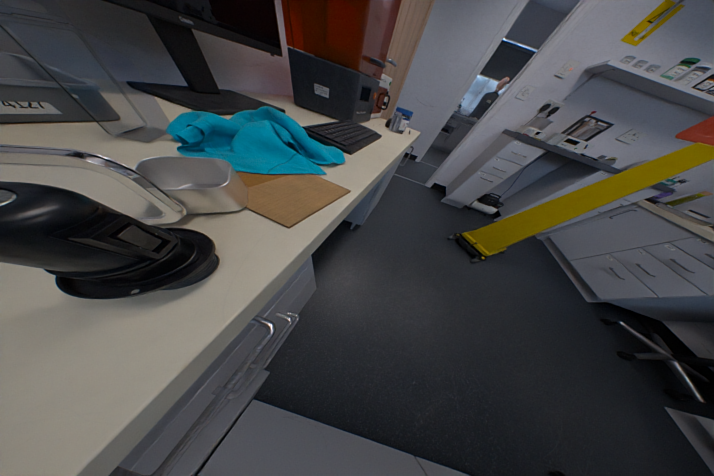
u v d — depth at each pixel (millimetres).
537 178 1626
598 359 904
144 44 293
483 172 1406
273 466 285
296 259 133
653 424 734
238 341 180
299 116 428
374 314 765
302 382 544
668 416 777
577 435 633
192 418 187
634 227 1204
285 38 490
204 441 253
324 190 199
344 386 564
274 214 149
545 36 2486
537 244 1723
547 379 756
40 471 51
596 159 1183
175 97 273
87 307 79
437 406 589
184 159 128
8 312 71
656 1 790
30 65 179
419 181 2157
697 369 977
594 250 1333
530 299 1104
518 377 730
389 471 359
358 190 228
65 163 73
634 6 814
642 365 951
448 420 570
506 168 1323
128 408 62
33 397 59
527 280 1243
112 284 70
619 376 862
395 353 674
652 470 616
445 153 3958
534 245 1689
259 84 498
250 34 318
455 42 1624
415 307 845
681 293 902
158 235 68
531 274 1312
